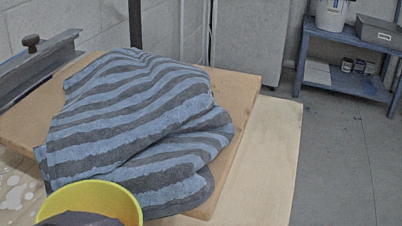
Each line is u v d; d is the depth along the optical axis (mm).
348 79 2367
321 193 1484
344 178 1575
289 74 2680
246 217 349
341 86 2245
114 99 338
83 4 881
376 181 1545
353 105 2271
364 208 1380
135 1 798
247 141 473
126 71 376
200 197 249
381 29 1876
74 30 497
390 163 1675
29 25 683
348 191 1489
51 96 398
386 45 1929
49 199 199
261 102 575
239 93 420
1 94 380
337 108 2218
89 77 396
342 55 2572
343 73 2463
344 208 1389
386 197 1434
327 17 2039
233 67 2347
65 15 814
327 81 2291
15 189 354
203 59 2145
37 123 342
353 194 1469
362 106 2265
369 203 1407
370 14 2277
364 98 2383
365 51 2469
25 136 318
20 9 634
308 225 1311
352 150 1788
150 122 286
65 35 475
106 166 267
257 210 358
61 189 209
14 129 328
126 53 434
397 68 2372
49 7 737
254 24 2110
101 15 994
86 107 329
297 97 2319
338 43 2528
